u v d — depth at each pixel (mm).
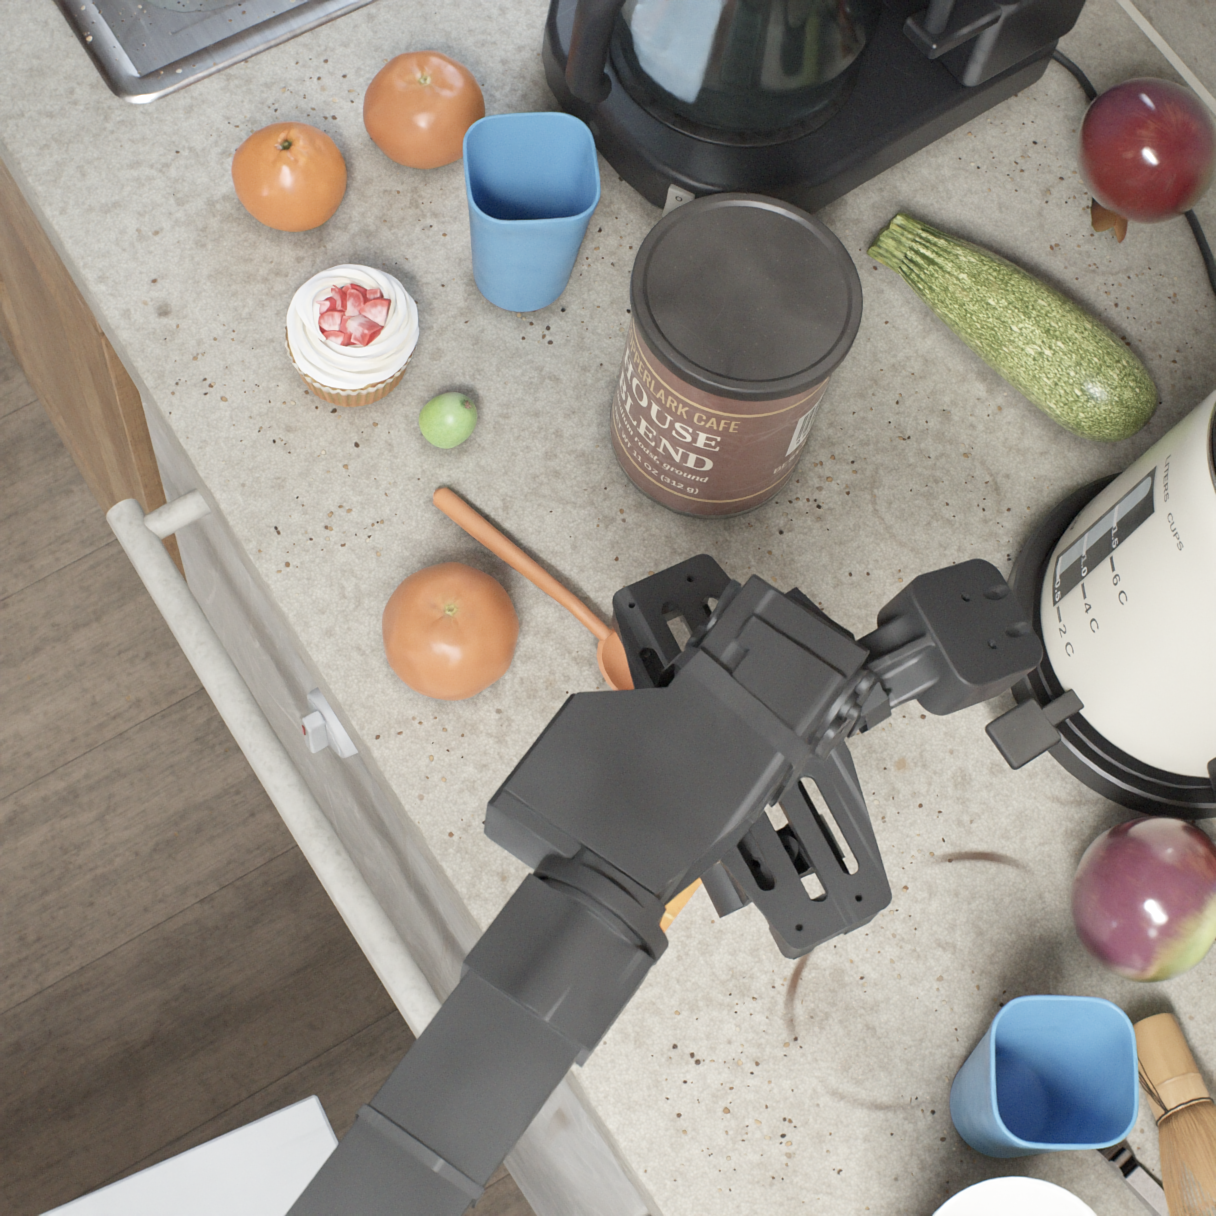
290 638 982
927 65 1065
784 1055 901
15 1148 1714
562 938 579
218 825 1844
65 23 1072
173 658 1900
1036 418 1039
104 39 1066
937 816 952
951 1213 816
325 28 1087
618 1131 881
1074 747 947
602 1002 575
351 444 993
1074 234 1085
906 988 919
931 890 938
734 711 606
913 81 1060
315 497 980
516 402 1011
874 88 1055
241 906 1818
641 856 587
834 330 884
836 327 885
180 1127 1738
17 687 1873
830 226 1070
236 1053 1768
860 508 1008
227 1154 932
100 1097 1740
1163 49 1141
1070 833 955
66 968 1779
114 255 1020
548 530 986
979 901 938
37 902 1799
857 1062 903
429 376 1011
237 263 1025
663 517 995
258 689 1466
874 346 1045
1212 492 797
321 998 1794
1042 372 1001
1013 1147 824
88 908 1802
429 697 948
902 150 1065
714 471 947
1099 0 1152
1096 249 1083
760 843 721
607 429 1010
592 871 581
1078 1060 868
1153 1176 896
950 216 1081
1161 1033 893
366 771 1184
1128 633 881
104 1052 1755
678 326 877
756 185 1024
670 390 897
